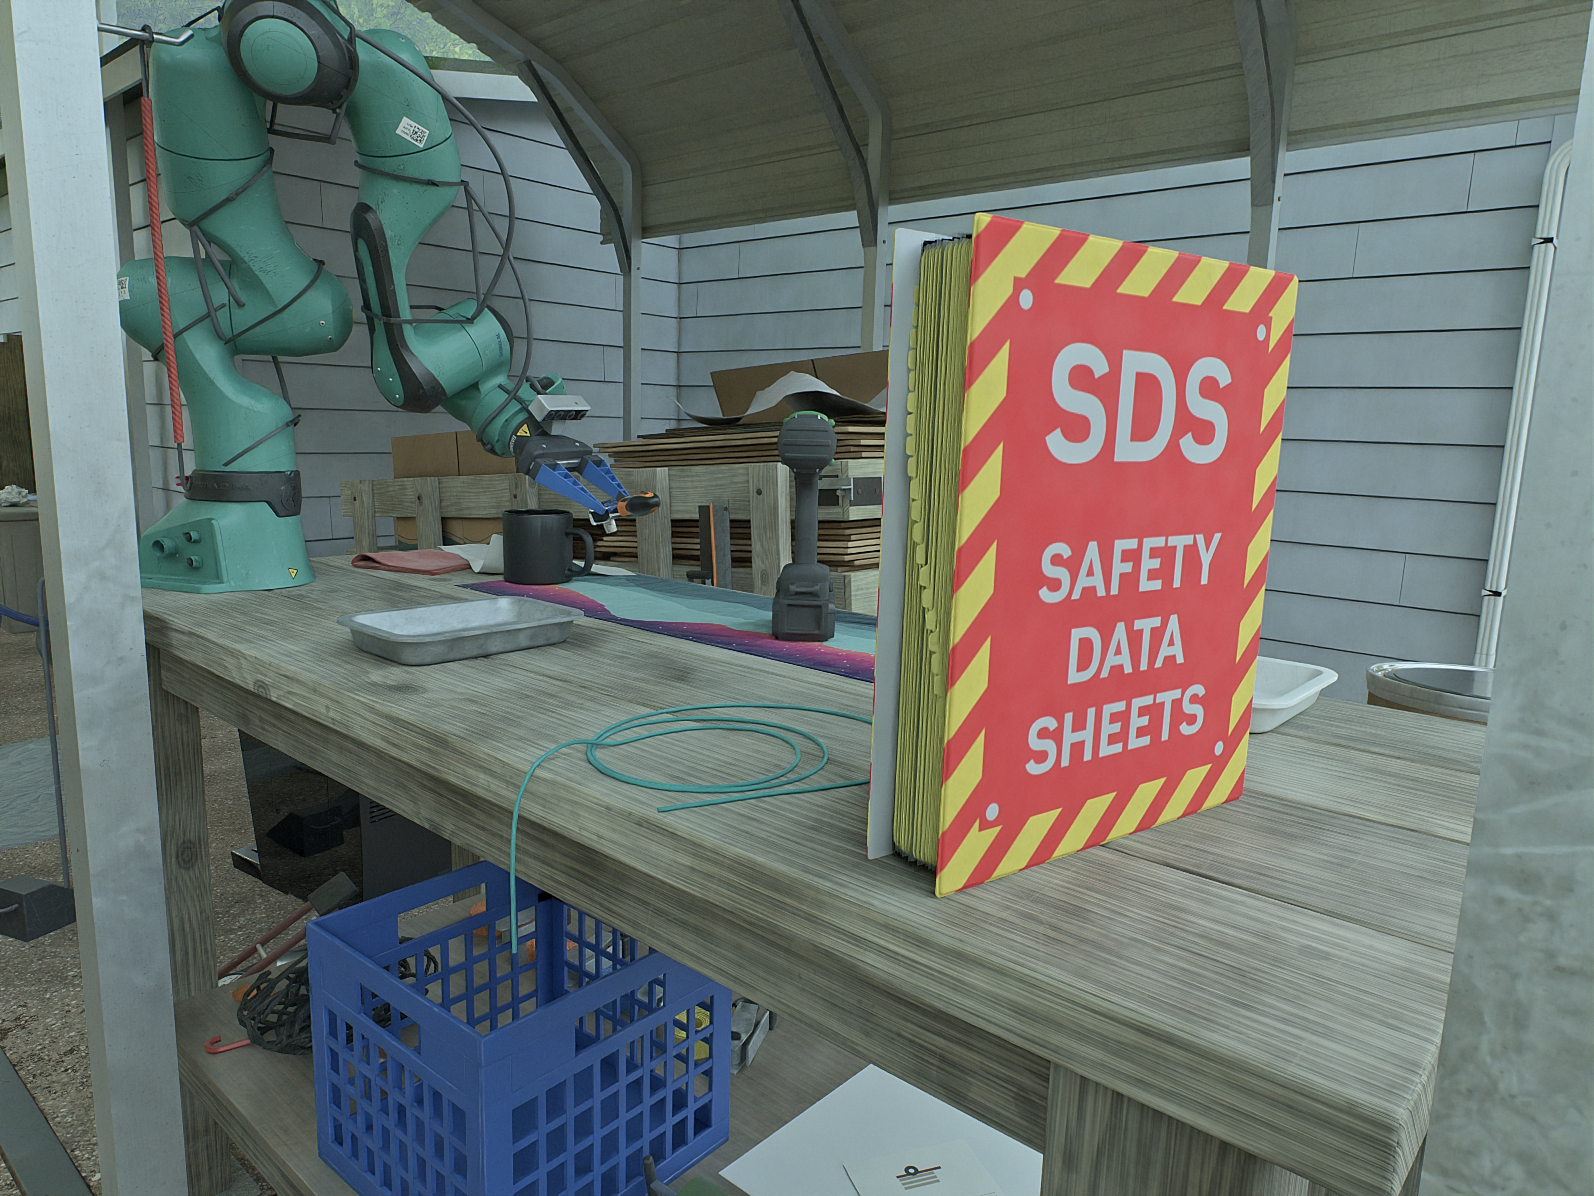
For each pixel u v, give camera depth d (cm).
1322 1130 36.3
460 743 71.8
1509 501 365.8
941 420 47.8
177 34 105.9
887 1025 56.9
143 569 128.3
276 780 230.5
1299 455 420.9
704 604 125.2
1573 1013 23.2
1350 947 46.1
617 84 470.4
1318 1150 36.4
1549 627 22.7
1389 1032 39.6
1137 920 48.0
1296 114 320.2
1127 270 50.3
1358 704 88.1
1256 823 60.5
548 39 455.1
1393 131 303.8
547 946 127.5
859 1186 105.9
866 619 118.9
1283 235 416.2
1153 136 349.4
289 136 118.5
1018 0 349.1
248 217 115.6
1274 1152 37.5
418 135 115.0
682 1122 113.8
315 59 103.2
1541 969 23.5
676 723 76.6
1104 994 41.7
